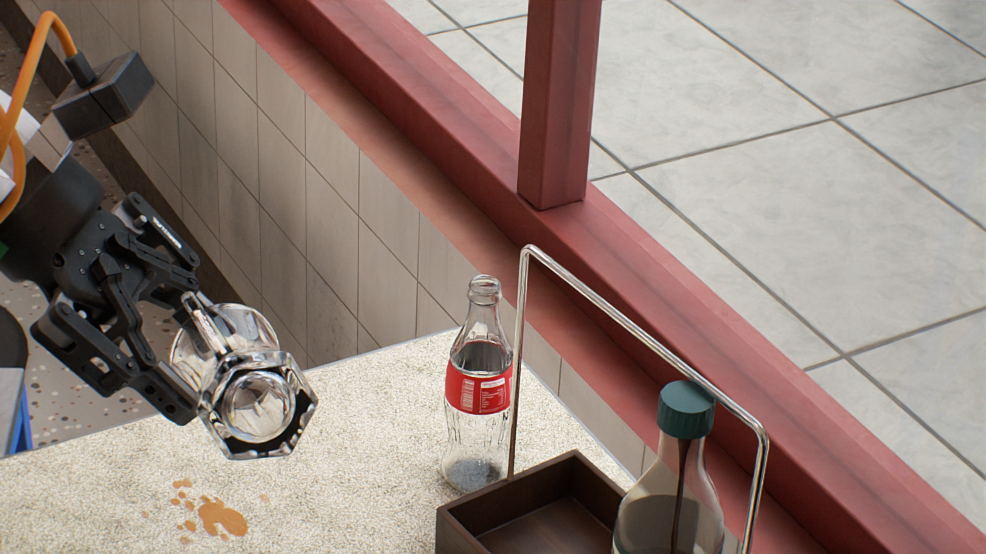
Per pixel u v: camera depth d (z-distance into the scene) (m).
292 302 2.513
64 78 3.289
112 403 2.642
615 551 1.158
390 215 2.151
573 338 1.888
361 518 1.357
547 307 1.931
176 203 2.870
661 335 1.799
